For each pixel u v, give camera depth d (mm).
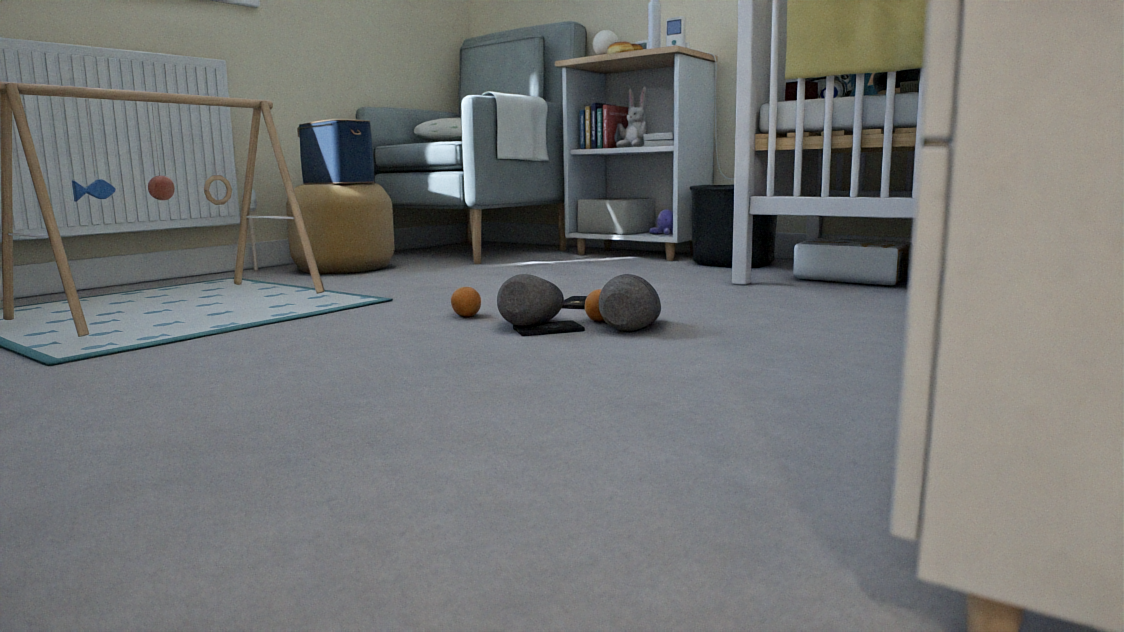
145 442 914
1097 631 506
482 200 2594
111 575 604
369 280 2312
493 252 3067
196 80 2364
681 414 989
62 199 2093
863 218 2501
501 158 2633
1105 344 375
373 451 875
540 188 2840
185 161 2361
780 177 2239
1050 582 408
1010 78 381
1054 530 403
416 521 695
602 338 1449
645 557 623
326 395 1102
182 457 863
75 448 896
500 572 604
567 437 911
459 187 2627
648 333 1486
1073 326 383
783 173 2255
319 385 1156
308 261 1957
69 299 1464
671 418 974
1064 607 406
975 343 413
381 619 541
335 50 2865
